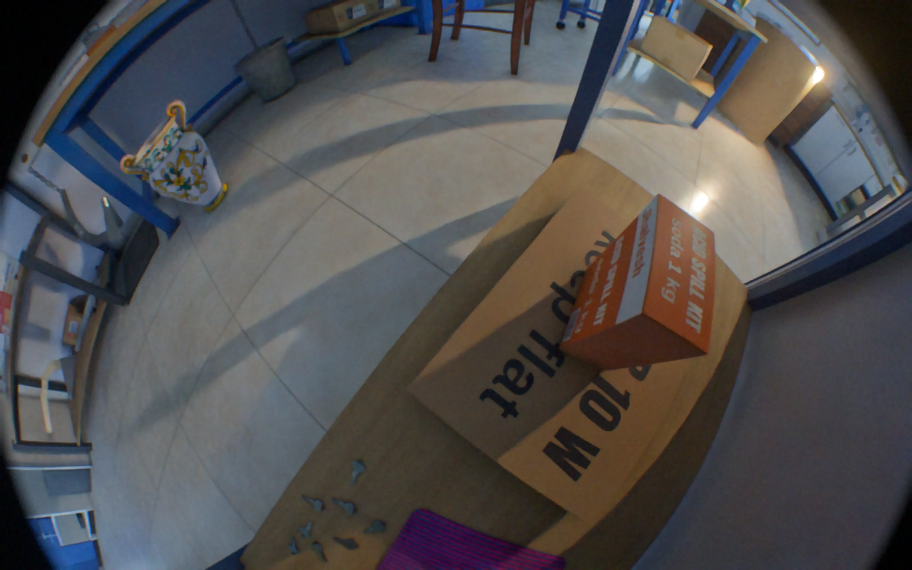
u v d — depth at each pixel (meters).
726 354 0.358
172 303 0.590
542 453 0.283
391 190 0.650
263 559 0.275
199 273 0.612
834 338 0.145
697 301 0.148
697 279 0.152
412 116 0.732
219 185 0.648
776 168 0.813
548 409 0.295
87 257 0.431
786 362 0.249
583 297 0.295
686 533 0.257
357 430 0.342
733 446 0.288
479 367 0.308
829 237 0.567
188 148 0.417
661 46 0.563
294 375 0.540
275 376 0.539
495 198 0.640
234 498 0.456
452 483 0.325
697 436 0.327
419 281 0.588
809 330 0.210
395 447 0.337
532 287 0.330
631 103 0.793
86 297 0.483
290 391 0.532
